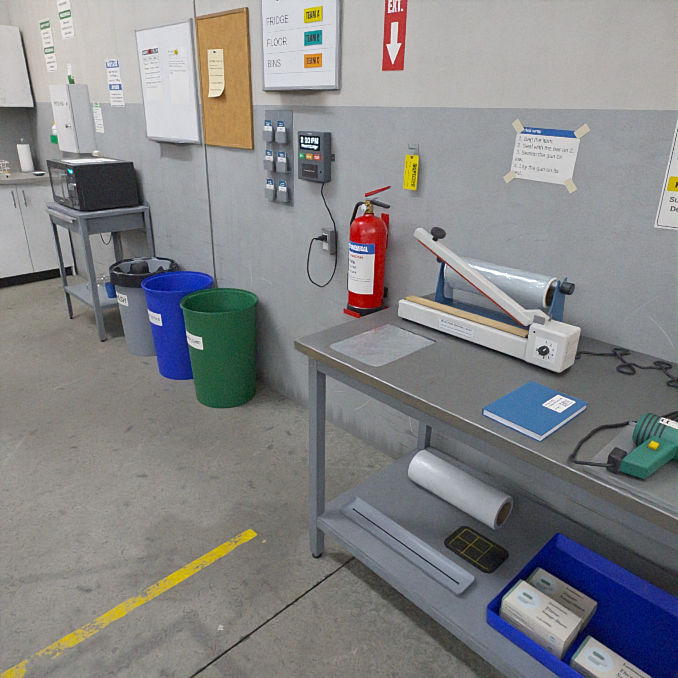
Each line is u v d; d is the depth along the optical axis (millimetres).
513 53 1621
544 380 1407
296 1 2182
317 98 2255
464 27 1710
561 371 1429
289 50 2284
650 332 1547
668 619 1499
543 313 1465
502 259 1828
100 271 4658
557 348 1408
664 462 1043
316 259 2532
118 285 3285
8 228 4590
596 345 1621
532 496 1994
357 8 1989
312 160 2303
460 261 1603
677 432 1061
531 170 1673
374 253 2076
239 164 2777
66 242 4943
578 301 1675
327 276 2507
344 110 2165
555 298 1581
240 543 2012
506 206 1767
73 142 3939
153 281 3212
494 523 1768
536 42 1565
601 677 1304
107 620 1706
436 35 1788
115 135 3743
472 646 1457
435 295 1871
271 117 2495
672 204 1422
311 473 1811
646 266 1509
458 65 1759
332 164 2293
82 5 3589
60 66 4122
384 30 1927
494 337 1549
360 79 2065
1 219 4535
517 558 1701
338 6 2030
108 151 3895
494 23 1638
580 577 1630
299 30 2212
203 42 2707
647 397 1331
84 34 3681
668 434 1067
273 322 2932
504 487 2019
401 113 1970
